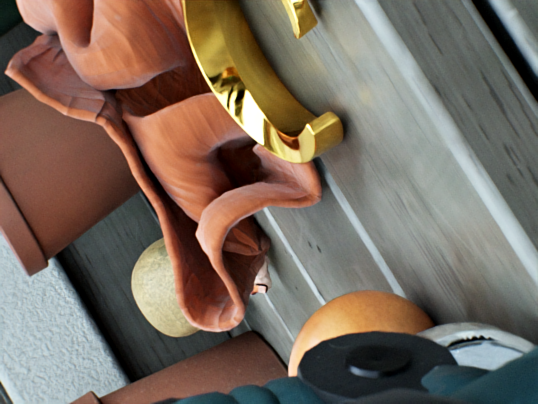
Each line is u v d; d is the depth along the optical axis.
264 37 0.335
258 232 0.388
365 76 0.279
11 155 0.581
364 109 0.292
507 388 0.063
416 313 0.325
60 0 0.371
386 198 0.313
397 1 0.257
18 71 0.356
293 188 0.364
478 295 0.289
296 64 0.322
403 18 0.257
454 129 0.254
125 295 0.726
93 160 0.594
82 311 0.702
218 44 0.333
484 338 0.256
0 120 0.590
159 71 0.363
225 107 0.334
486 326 0.263
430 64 0.256
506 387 0.063
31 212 0.584
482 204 0.256
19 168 0.580
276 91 0.338
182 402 0.105
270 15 0.319
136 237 0.734
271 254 0.488
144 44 0.358
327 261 0.408
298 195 0.357
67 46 0.367
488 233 0.262
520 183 0.253
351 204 0.345
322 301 0.452
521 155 0.254
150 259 0.582
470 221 0.268
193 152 0.359
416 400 0.060
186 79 0.381
